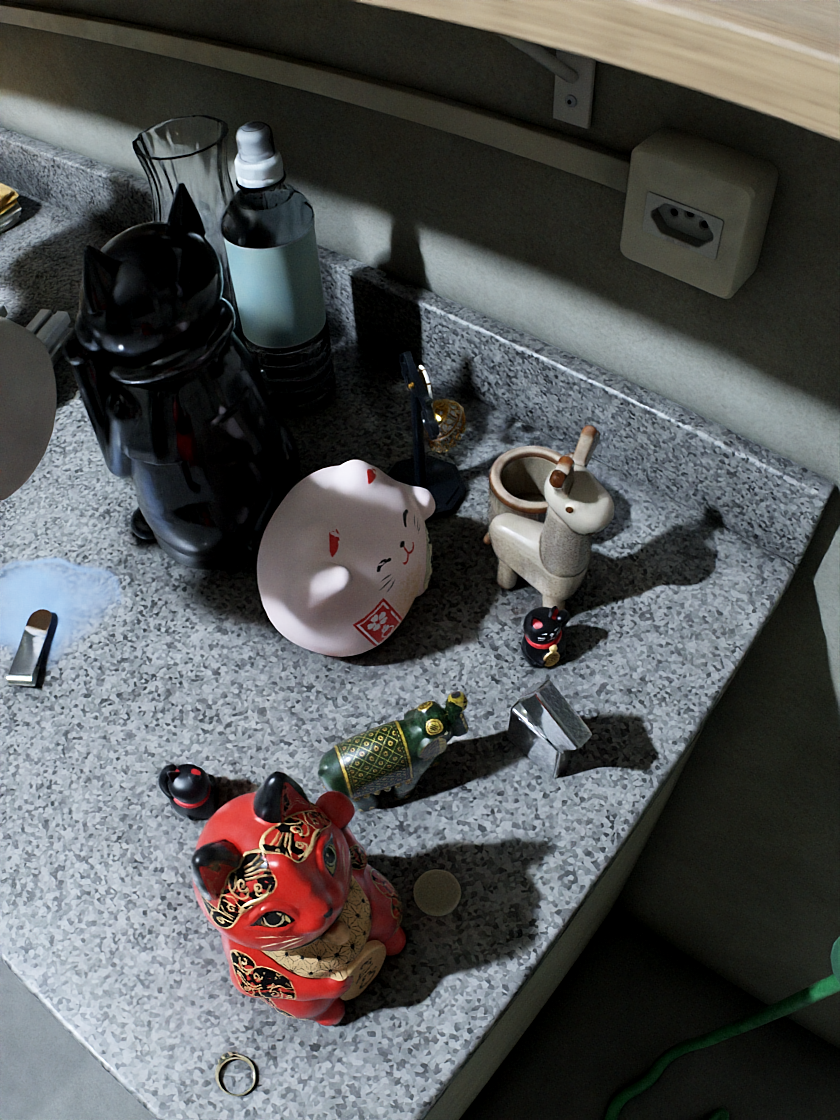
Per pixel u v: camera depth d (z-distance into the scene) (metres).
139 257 0.452
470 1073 0.743
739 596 0.585
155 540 0.623
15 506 0.647
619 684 0.548
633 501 0.636
